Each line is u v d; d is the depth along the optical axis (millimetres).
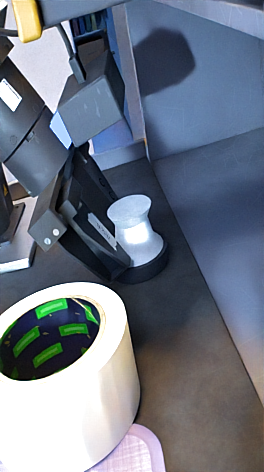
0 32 340
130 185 614
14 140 376
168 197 578
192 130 672
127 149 675
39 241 361
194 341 359
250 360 339
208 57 640
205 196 557
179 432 296
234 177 579
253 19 195
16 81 375
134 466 279
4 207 564
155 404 319
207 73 648
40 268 502
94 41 6047
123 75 3613
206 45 634
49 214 351
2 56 361
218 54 641
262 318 371
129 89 3657
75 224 376
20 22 239
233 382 318
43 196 383
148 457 282
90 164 460
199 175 607
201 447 283
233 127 680
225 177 585
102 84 351
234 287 411
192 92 654
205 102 661
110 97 355
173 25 619
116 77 388
